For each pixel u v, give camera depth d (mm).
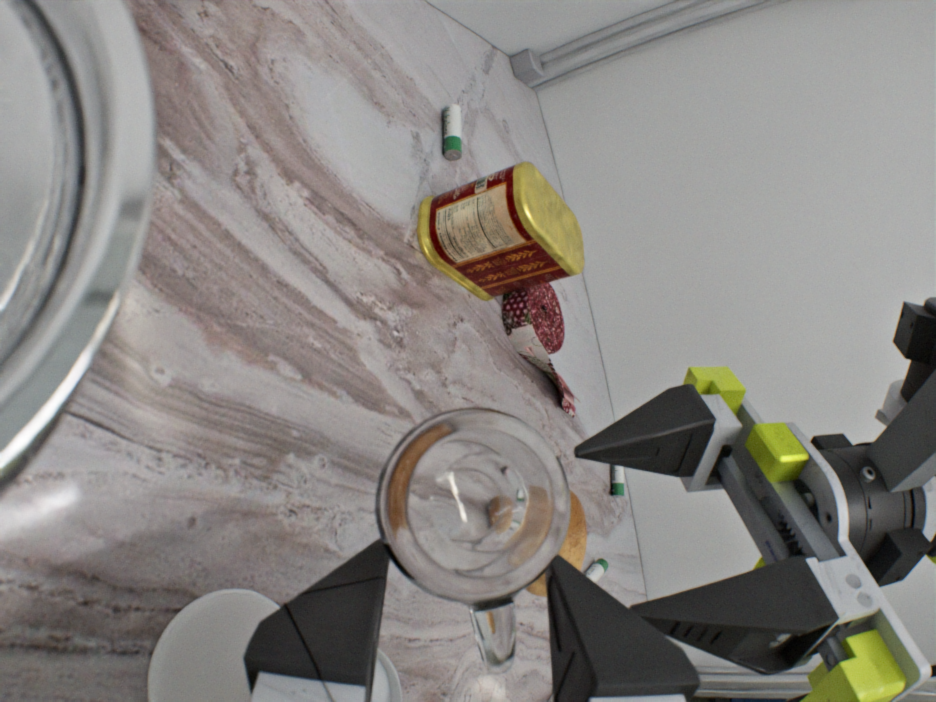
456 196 357
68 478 161
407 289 346
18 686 131
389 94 366
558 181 630
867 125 448
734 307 553
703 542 606
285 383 253
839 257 487
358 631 112
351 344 295
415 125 388
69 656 146
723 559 596
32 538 146
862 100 445
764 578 151
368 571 139
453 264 375
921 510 179
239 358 233
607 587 545
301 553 241
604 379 638
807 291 510
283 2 287
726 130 526
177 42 222
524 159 553
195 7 232
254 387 237
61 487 159
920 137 421
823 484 184
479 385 399
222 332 228
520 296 442
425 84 411
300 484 249
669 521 626
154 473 190
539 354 454
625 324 621
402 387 325
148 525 183
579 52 570
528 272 382
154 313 201
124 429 183
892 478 180
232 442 223
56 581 150
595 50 554
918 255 443
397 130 367
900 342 198
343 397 283
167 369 203
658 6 508
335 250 297
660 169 570
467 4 456
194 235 222
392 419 313
